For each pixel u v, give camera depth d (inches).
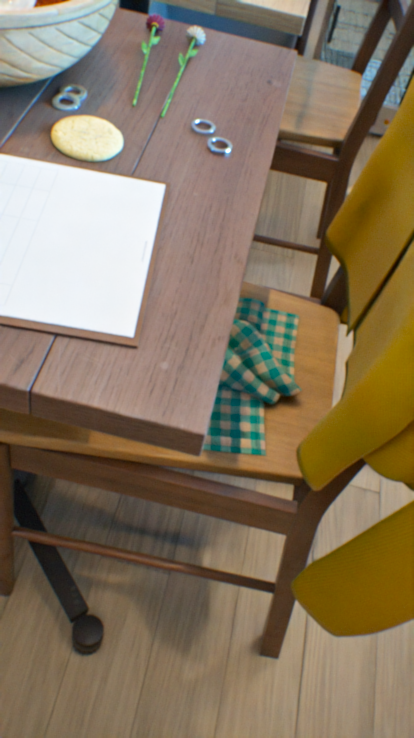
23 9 25.87
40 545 44.70
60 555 44.54
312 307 40.28
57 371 20.71
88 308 22.37
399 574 27.25
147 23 35.79
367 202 35.60
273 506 32.24
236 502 32.40
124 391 20.61
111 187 26.73
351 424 25.57
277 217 75.75
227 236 26.15
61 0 28.81
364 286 34.52
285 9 40.83
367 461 26.49
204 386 21.21
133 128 29.95
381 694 44.40
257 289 40.58
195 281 24.25
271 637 42.49
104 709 41.28
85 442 31.94
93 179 26.88
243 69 35.04
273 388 34.89
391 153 33.73
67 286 22.87
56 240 24.26
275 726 42.14
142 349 21.80
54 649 43.07
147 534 49.05
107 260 24.00
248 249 25.86
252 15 41.12
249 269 69.40
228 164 29.29
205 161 29.17
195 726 41.45
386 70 47.49
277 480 32.83
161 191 27.07
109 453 32.18
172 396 20.76
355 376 31.03
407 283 27.03
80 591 45.67
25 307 21.97
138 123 30.27
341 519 52.28
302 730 42.23
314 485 28.22
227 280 24.54
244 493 32.46
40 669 42.18
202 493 32.40
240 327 35.62
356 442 25.47
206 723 41.65
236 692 43.09
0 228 24.21
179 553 48.46
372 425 24.56
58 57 28.23
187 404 20.65
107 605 45.35
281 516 32.53
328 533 51.33
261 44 37.23
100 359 21.27
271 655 44.42
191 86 33.10
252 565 48.74
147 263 24.23
